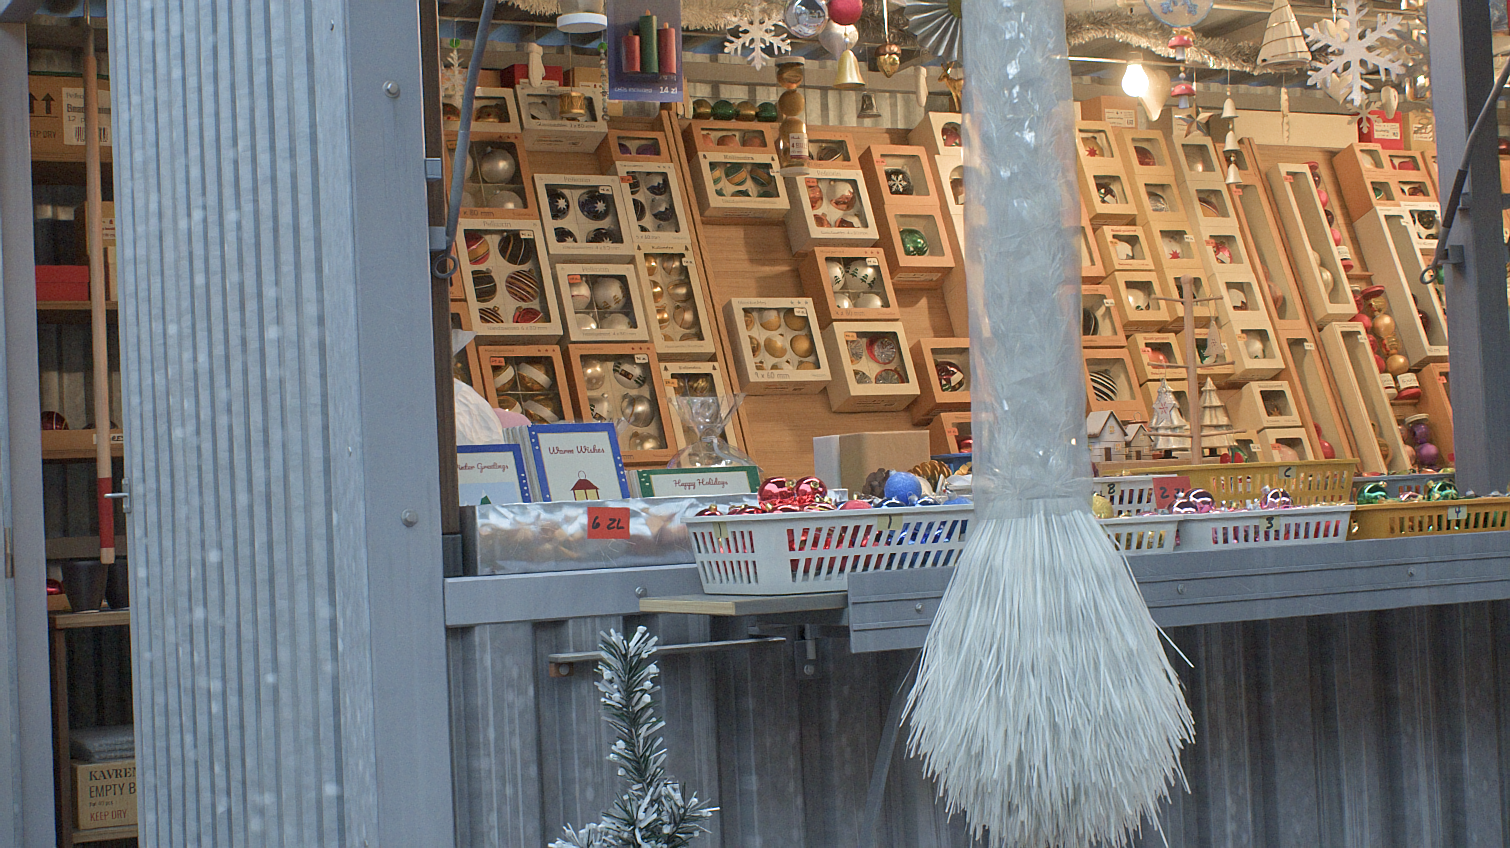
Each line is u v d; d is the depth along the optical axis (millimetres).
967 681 1513
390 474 2318
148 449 3121
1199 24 5809
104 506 4203
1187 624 2441
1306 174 6125
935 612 2292
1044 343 1536
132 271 3193
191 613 2972
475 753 2352
